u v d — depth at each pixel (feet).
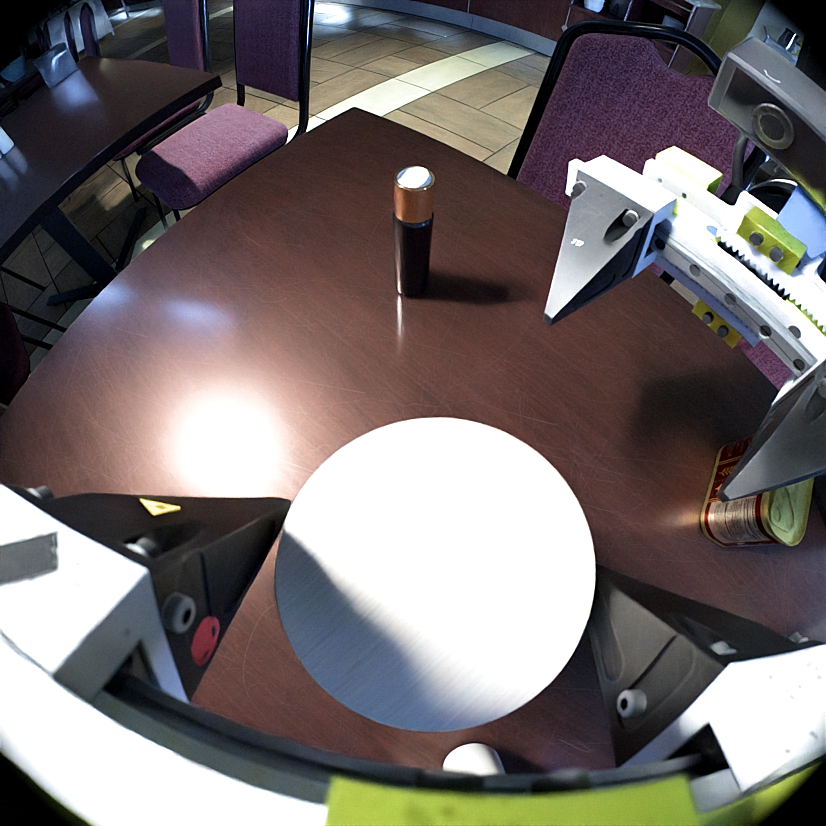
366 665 0.257
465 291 1.106
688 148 1.333
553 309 0.447
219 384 0.997
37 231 4.539
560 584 0.280
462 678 0.254
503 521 0.296
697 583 0.836
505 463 0.312
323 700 0.746
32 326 3.861
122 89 1.762
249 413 0.972
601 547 0.877
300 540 0.287
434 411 0.985
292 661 0.776
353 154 1.320
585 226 0.445
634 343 1.069
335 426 0.967
